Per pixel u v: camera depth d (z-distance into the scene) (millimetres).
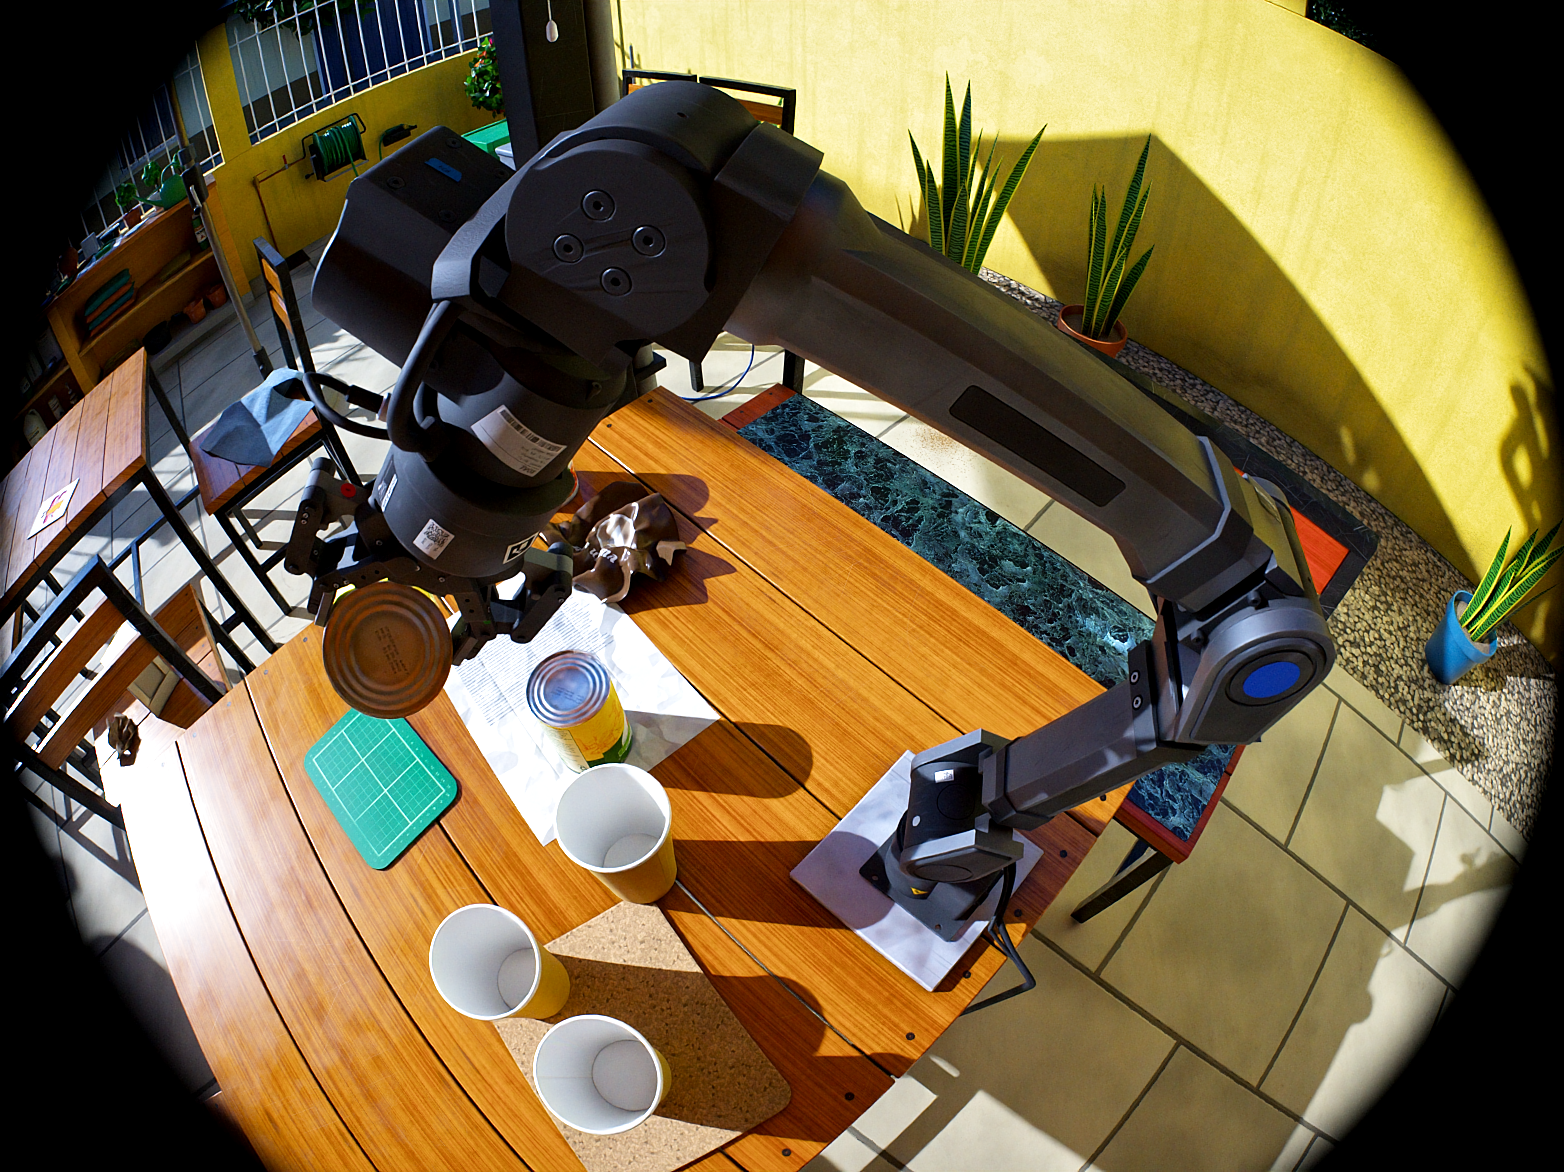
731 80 1793
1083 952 1133
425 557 254
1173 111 1703
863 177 2853
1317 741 1360
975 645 728
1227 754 906
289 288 1225
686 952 535
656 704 691
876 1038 489
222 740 642
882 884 561
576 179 147
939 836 443
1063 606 1088
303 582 1724
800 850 598
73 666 635
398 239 176
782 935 549
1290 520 251
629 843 592
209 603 1677
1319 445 1993
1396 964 958
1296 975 1016
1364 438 1821
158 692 938
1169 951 1109
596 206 154
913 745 660
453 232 174
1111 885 1022
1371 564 1706
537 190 150
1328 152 1370
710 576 791
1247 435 2072
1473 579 1629
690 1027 493
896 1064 473
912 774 497
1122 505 209
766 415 1384
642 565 751
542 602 331
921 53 2223
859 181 2884
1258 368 2045
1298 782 1301
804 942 545
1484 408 1346
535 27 765
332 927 524
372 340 201
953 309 181
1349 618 1583
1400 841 1152
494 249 182
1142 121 1813
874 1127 950
